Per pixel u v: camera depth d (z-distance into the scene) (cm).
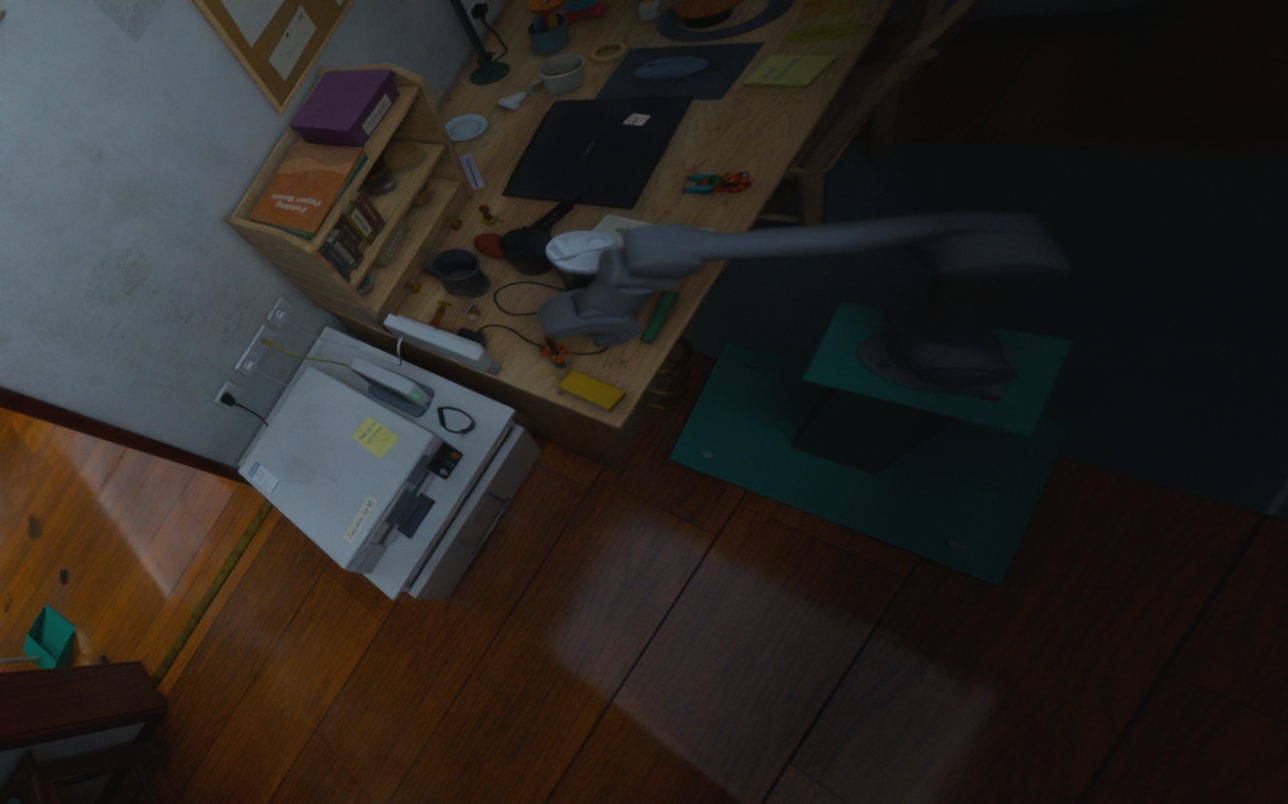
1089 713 78.8
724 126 96.0
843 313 78.1
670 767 102.9
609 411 88.8
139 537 222.8
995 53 114.4
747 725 98.9
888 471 99.7
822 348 78.0
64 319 100.4
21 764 142.6
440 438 106.8
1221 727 72.5
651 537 118.4
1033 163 104.3
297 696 154.1
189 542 204.1
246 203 113.9
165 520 217.1
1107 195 96.9
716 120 97.3
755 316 122.2
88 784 170.7
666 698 106.9
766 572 105.2
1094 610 81.8
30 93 81.8
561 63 119.1
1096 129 99.6
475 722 125.1
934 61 120.4
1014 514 89.1
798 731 94.9
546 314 88.8
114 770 160.0
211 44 96.7
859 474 101.8
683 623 109.7
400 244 123.8
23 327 96.1
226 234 116.3
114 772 177.3
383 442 110.3
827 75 89.1
